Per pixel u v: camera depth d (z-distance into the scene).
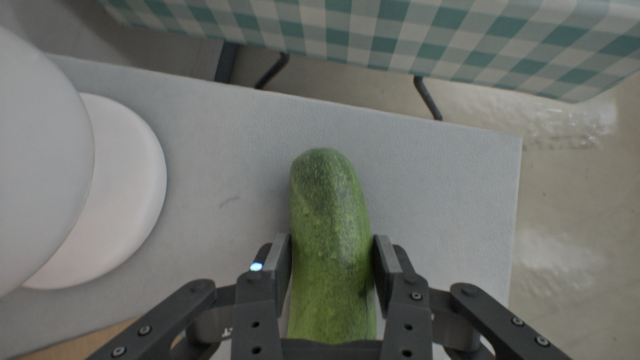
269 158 0.182
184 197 0.180
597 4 0.304
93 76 0.194
